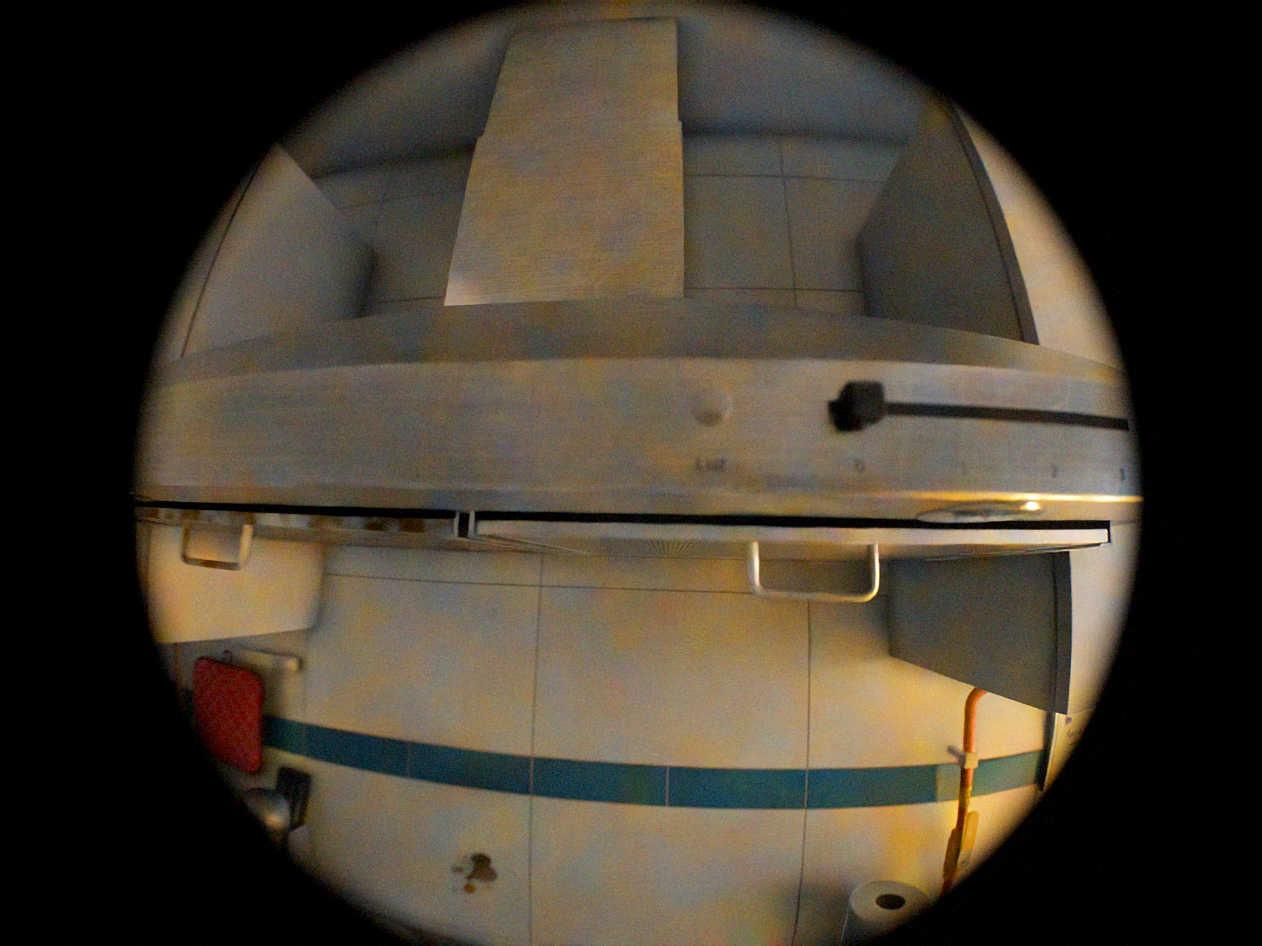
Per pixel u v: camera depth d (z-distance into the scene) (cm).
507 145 51.6
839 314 33.3
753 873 56.9
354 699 65.1
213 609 48.3
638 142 50.2
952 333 26.6
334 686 65.7
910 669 60.2
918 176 50.7
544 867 59.0
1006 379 17.5
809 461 17.5
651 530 25.2
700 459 17.8
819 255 72.4
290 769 62.7
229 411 20.0
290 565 62.0
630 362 18.8
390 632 66.6
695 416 17.9
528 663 64.4
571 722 62.5
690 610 64.0
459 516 26.4
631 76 53.1
